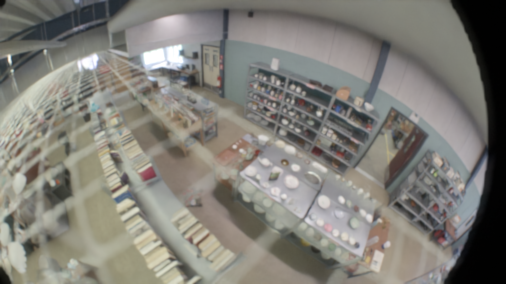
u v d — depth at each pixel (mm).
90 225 2274
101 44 5451
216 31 4668
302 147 4316
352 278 1577
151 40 3380
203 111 4067
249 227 2735
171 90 4660
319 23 2868
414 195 1911
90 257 1731
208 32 4483
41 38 1164
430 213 1315
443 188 1003
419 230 1616
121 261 1906
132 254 2077
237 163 2982
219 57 5781
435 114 1365
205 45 5967
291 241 2356
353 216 1791
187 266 1026
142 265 1958
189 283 729
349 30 2426
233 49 5144
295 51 3763
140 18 1197
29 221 1186
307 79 3561
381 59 2062
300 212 1911
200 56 6536
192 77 7176
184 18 3645
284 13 3335
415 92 1740
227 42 5156
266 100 4574
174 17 3427
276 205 2447
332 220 1805
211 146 4414
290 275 1945
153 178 1622
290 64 4014
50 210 1788
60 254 1416
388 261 1500
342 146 3303
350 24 360
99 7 1916
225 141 4591
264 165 2561
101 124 2133
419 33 127
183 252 1123
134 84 5815
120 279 1616
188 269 1005
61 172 2496
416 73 1543
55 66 3965
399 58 1779
